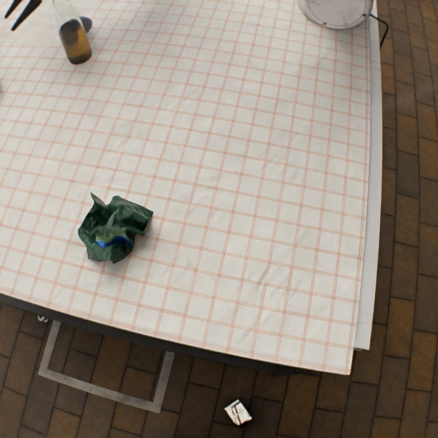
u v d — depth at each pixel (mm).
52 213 745
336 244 728
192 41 931
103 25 962
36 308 1283
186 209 752
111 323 666
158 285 694
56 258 710
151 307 679
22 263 704
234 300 686
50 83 880
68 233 729
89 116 837
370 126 840
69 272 700
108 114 839
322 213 752
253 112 843
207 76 883
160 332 662
